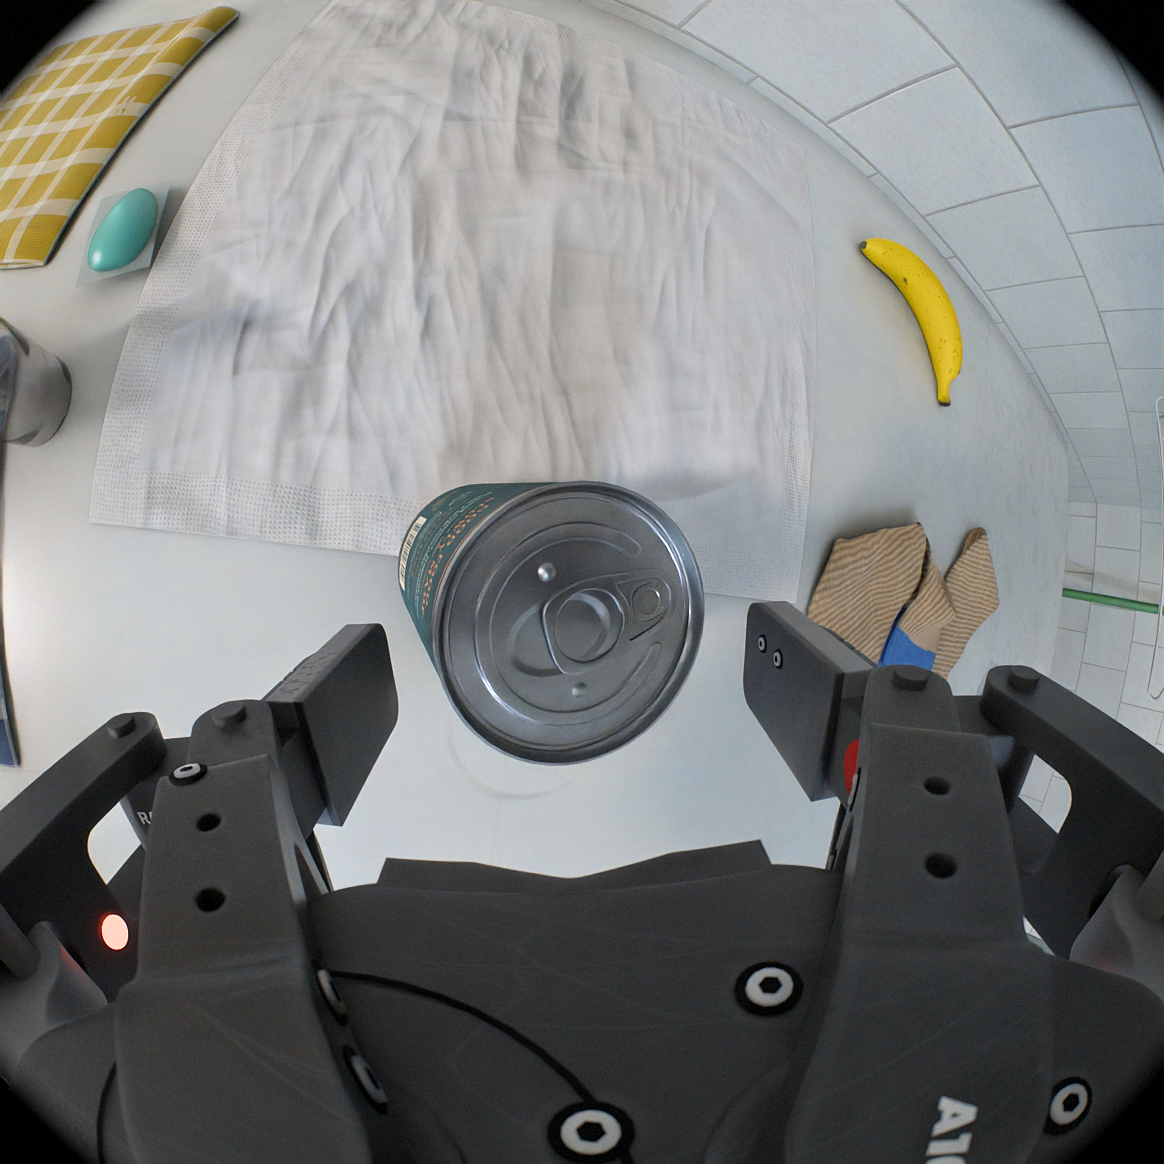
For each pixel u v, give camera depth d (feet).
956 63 0.421
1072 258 0.825
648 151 0.712
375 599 0.639
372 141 0.521
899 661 1.121
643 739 0.838
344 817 0.228
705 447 0.819
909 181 0.957
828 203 0.931
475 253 0.624
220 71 0.352
